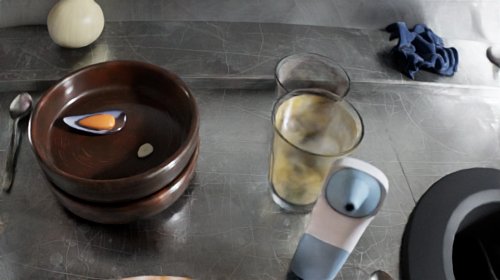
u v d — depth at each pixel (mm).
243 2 558
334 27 601
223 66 509
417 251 373
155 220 379
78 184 313
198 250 365
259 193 414
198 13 563
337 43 573
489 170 456
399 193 433
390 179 444
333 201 257
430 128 507
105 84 424
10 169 388
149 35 537
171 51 518
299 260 322
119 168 362
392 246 388
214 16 570
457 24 617
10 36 511
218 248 368
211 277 349
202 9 559
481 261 663
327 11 583
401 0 577
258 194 413
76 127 379
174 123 406
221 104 490
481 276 658
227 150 445
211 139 453
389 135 489
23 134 425
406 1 579
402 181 444
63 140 375
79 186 314
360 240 390
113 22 550
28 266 328
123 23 550
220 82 502
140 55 507
